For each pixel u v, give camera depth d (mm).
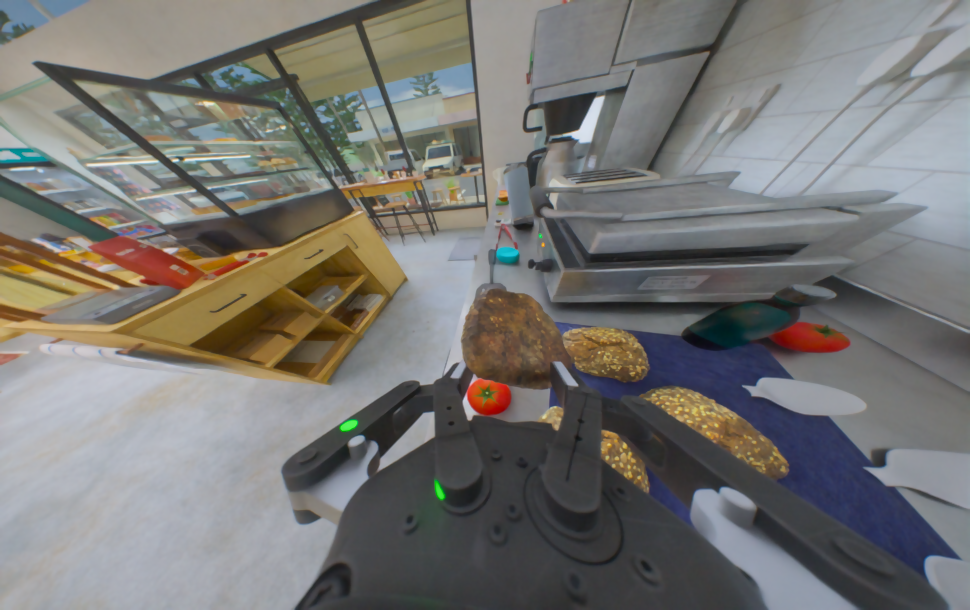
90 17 1797
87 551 769
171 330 642
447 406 76
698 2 417
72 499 915
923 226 235
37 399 1447
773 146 370
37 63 479
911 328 238
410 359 1303
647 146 627
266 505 810
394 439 85
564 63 504
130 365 757
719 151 465
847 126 289
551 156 719
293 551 701
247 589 648
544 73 522
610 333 279
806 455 185
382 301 1749
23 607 678
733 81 438
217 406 1208
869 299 266
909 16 245
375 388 1168
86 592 687
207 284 723
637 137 611
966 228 213
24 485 990
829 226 208
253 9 1666
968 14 209
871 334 264
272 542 725
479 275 527
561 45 482
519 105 1991
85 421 1244
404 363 1284
